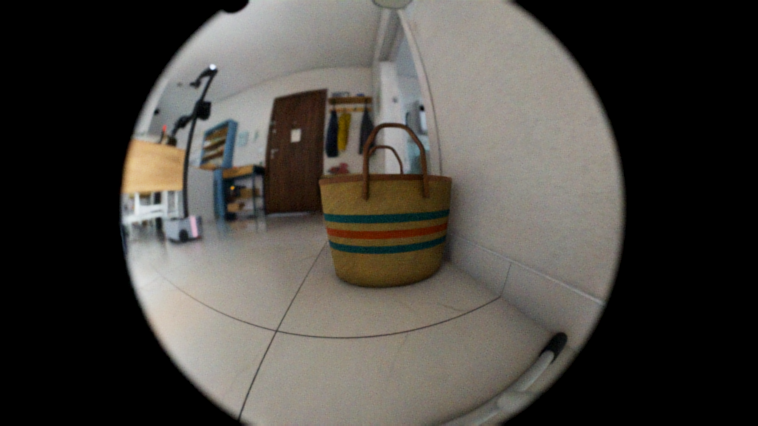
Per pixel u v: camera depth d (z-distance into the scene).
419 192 0.315
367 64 2.010
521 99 0.143
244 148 1.974
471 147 0.341
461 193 0.414
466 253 0.377
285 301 0.268
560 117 0.075
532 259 0.169
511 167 0.222
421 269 0.348
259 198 2.111
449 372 0.102
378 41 1.273
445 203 0.355
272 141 2.044
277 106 1.972
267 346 0.134
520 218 0.208
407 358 0.143
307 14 0.645
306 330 0.195
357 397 0.080
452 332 0.177
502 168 0.248
